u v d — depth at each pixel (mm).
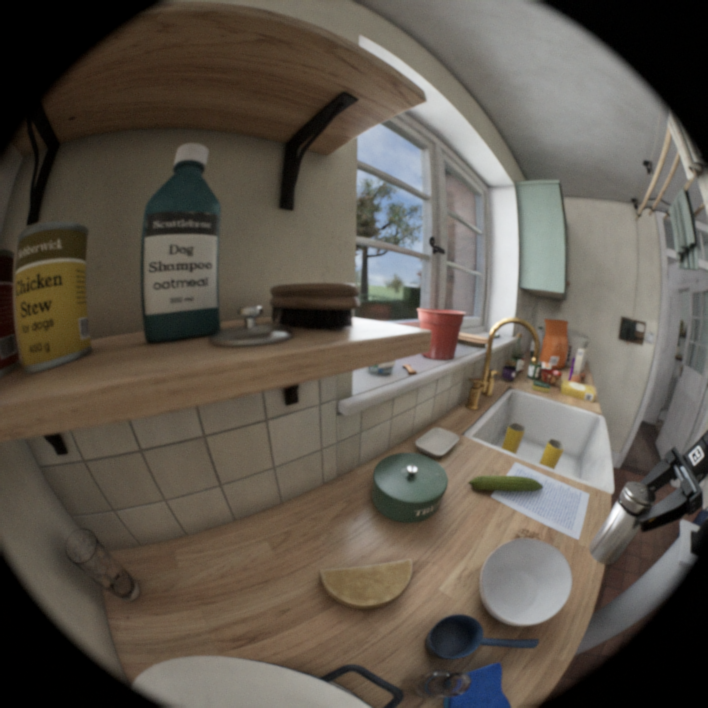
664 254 629
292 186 285
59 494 126
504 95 520
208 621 143
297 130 239
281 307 234
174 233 143
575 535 235
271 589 228
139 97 78
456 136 722
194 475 291
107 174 133
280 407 372
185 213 144
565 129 541
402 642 147
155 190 189
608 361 1282
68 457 151
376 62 114
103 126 84
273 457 383
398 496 368
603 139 412
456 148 822
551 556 193
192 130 183
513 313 1253
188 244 154
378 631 168
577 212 1243
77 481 157
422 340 231
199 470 296
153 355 124
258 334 157
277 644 137
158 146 164
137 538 219
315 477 455
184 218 145
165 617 117
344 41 87
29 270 51
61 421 58
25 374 60
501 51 247
